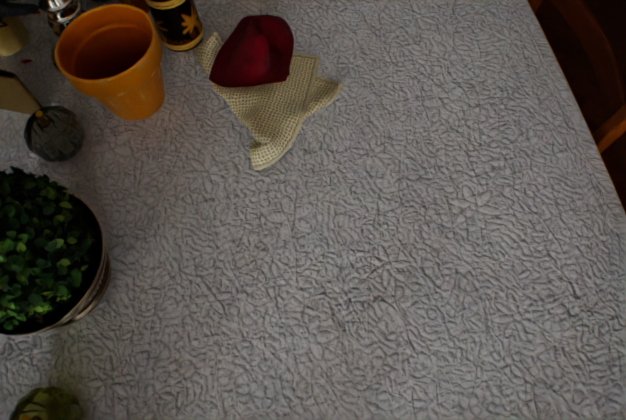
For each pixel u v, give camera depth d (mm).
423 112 715
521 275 608
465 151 685
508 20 785
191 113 721
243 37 730
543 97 719
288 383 560
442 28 781
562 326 580
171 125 712
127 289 610
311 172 676
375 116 714
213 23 796
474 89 729
